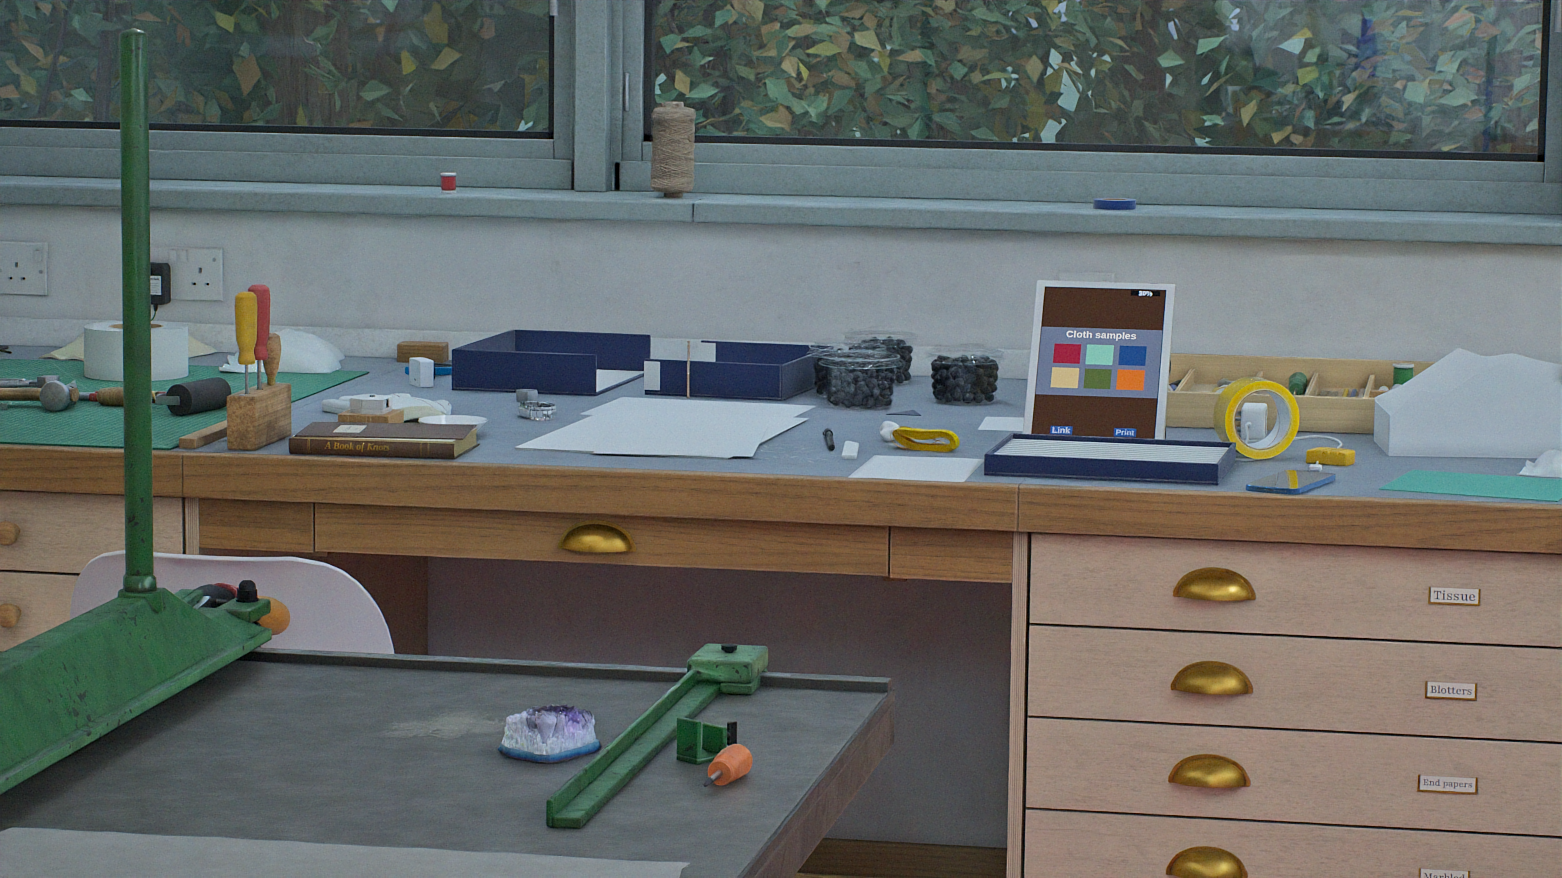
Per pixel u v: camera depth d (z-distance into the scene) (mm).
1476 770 4722
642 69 6077
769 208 5865
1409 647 4717
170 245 6120
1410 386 5205
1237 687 4744
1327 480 4790
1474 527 4649
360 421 5124
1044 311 5143
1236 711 4768
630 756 3407
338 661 3859
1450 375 5202
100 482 4971
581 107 6047
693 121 5952
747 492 4812
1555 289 5725
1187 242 5818
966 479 4800
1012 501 4751
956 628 5964
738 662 3730
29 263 6158
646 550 4882
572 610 6076
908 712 5996
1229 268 5811
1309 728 4754
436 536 4932
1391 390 5207
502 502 4874
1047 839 4835
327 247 6072
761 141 6068
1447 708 4719
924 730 5995
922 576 4820
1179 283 5828
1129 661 4785
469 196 5952
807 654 6014
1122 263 5840
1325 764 4756
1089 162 5961
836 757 3462
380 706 3660
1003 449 4931
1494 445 5058
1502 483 4809
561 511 4861
